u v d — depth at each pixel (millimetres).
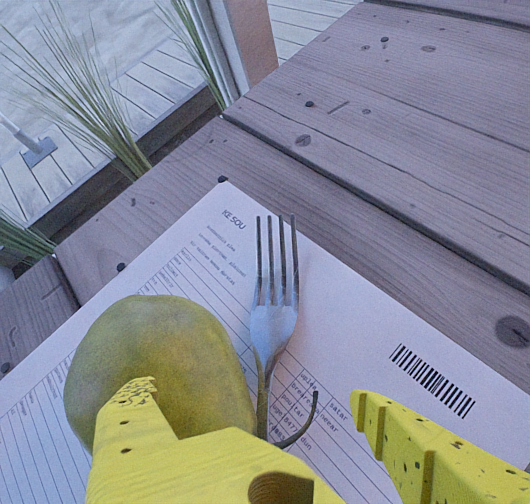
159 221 210
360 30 262
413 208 166
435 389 123
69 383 105
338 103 224
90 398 98
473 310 134
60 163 1685
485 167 167
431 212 162
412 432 63
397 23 254
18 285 215
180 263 187
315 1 1845
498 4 231
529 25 212
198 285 176
